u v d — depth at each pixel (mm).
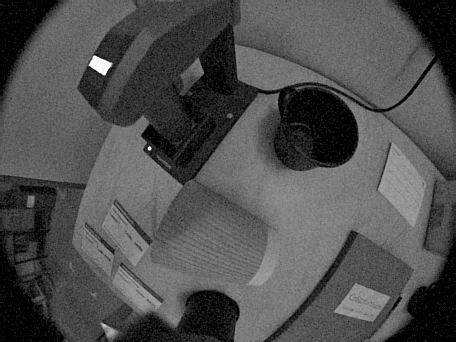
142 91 78
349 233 174
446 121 89
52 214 1270
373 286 137
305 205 190
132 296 195
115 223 218
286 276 177
